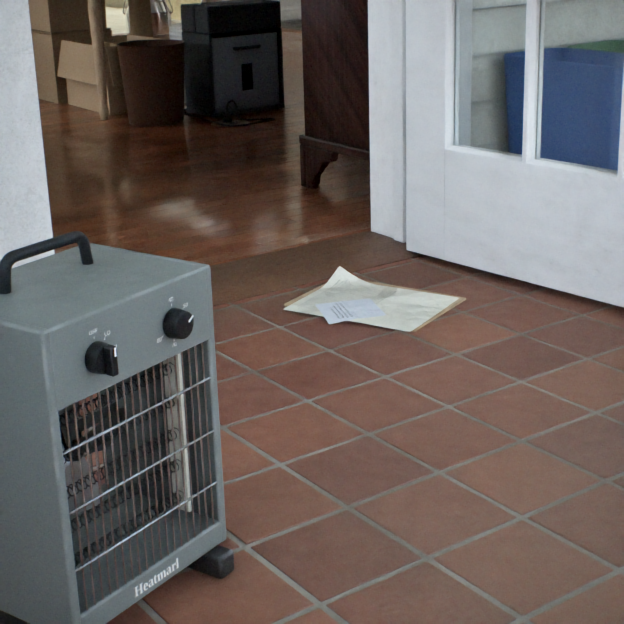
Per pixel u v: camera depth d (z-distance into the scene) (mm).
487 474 1582
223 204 3100
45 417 1108
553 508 1488
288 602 1303
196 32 4382
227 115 4293
